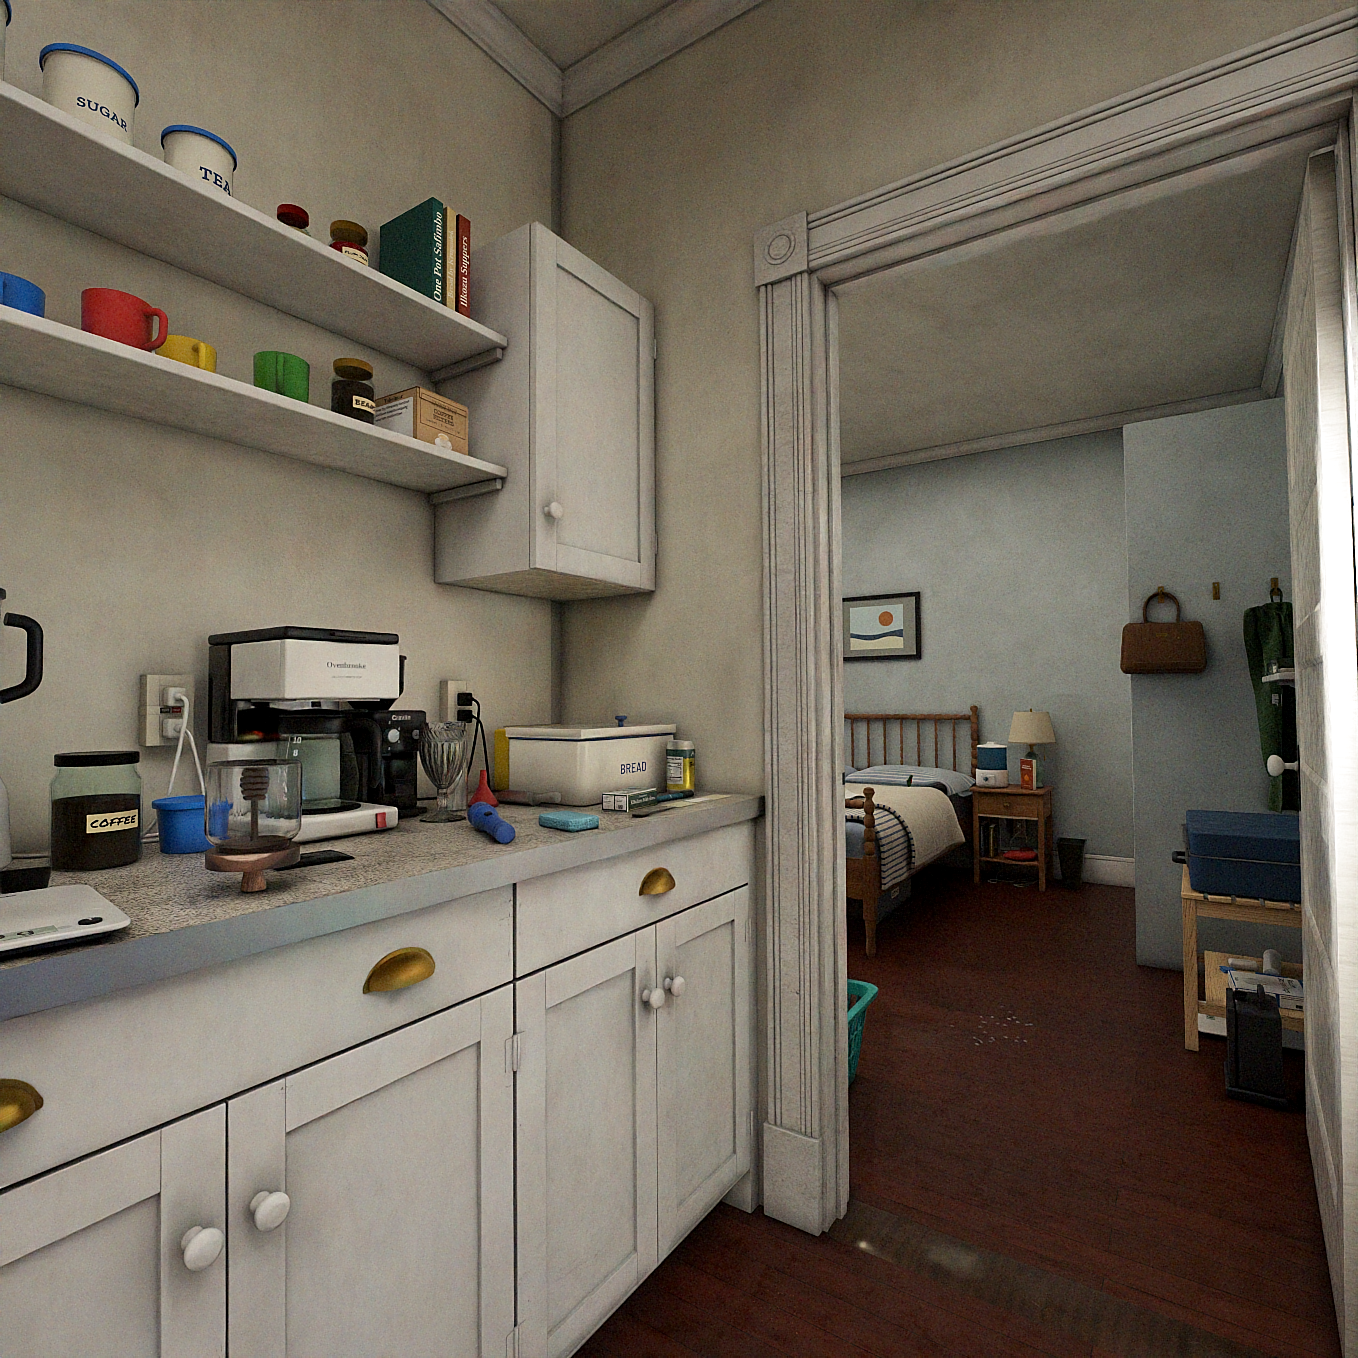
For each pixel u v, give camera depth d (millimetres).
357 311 1449
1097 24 1358
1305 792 1768
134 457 1238
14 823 1099
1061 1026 2590
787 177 1709
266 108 1429
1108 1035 2516
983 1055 2387
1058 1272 1475
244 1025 789
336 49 1551
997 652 4933
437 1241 989
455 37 1810
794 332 1670
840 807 1674
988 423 4700
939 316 3372
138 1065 709
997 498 4954
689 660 1830
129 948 687
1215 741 3043
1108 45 1348
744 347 1763
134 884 902
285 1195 791
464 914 1031
